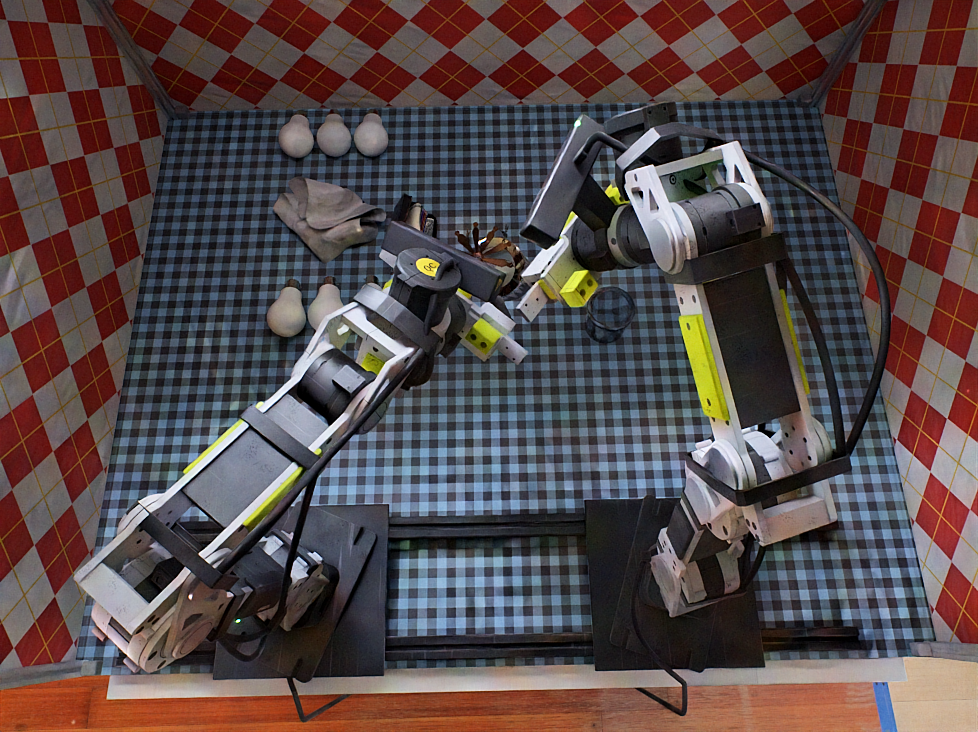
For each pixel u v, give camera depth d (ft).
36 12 2.893
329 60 3.725
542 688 3.031
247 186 3.902
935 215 3.028
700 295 1.639
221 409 3.458
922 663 5.288
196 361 3.545
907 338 3.251
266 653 2.933
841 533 3.242
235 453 1.814
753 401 1.677
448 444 3.393
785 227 3.801
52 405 2.944
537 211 1.886
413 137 4.012
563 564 3.199
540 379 3.506
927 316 3.098
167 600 1.628
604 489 3.316
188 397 3.480
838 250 3.751
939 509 3.042
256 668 2.943
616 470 3.347
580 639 2.996
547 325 3.607
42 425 2.876
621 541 3.117
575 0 3.388
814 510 1.715
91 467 3.219
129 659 1.784
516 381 3.503
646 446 3.387
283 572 2.411
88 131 3.251
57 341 2.987
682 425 3.422
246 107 4.058
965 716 5.164
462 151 3.978
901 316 3.295
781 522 1.706
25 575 2.753
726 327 1.658
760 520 1.688
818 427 1.699
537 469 3.350
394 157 3.965
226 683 3.042
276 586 2.262
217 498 1.750
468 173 3.927
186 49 3.631
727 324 1.658
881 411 3.443
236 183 3.909
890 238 3.372
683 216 1.608
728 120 4.045
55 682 5.264
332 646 2.972
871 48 3.504
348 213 3.790
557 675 3.048
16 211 2.745
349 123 4.047
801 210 3.837
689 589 2.483
